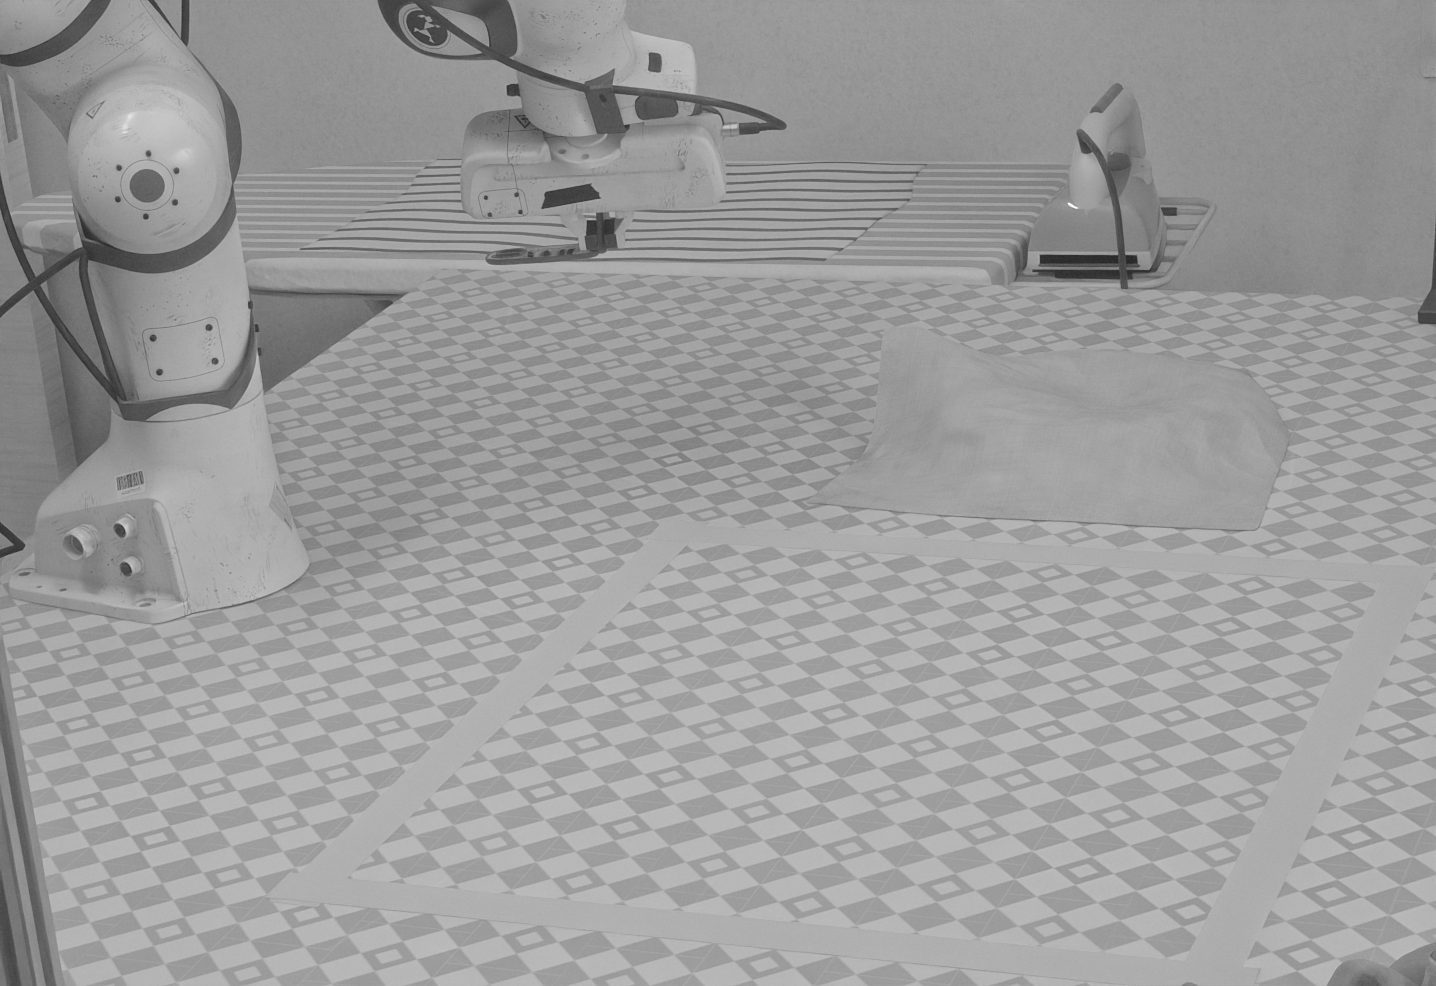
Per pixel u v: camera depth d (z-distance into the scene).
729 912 1.931
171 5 3.925
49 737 2.246
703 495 2.569
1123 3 3.525
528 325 3.011
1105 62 3.555
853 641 2.282
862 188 3.434
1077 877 1.934
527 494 2.604
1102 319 2.888
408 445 2.735
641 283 3.102
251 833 2.082
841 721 2.162
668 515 2.536
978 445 2.528
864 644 2.276
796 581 2.391
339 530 2.565
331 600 2.433
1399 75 3.450
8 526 4.090
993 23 3.582
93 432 4.186
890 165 3.506
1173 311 2.892
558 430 2.738
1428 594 2.274
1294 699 2.135
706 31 3.701
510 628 2.355
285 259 3.380
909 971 1.848
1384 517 2.410
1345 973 1.734
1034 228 3.158
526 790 2.106
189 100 2.308
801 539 2.465
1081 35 3.553
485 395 2.838
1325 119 3.494
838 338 2.901
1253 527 2.411
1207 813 1.996
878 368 2.816
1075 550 2.400
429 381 2.886
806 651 2.273
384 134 3.889
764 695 2.211
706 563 2.438
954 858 1.970
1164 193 3.585
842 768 2.097
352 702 2.257
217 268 2.365
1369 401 2.639
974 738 2.121
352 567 2.490
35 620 2.445
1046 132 3.606
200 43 3.930
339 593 2.444
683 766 2.119
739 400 2.770
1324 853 1.936
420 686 2.273
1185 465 2.497
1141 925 1.875
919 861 1.970
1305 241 3.549
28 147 4.066
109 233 2.295
